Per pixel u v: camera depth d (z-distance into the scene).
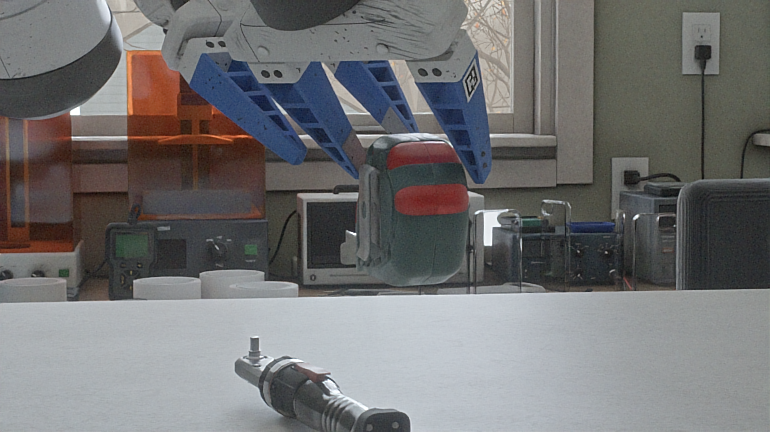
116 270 2.444
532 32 2.952
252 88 0.777
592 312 1.506
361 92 0.826
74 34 0.911
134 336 1.367
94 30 0.927
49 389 1.122
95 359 1.248
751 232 1.775
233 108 0.767
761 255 1.781
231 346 1.311
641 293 1.648
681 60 2.954
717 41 2.955
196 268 2.568
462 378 1.160
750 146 2.985
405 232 0.711
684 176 2.972
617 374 1.174
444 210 0.711
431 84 0.691
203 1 0.795
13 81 0.915
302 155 0.753
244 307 1.550
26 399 1.085
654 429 0.982
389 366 1.212
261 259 2.581
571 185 2.944
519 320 1.455
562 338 1.347
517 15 2.946
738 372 1.181
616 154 2.951
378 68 0.830
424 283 0.740
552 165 2.920
